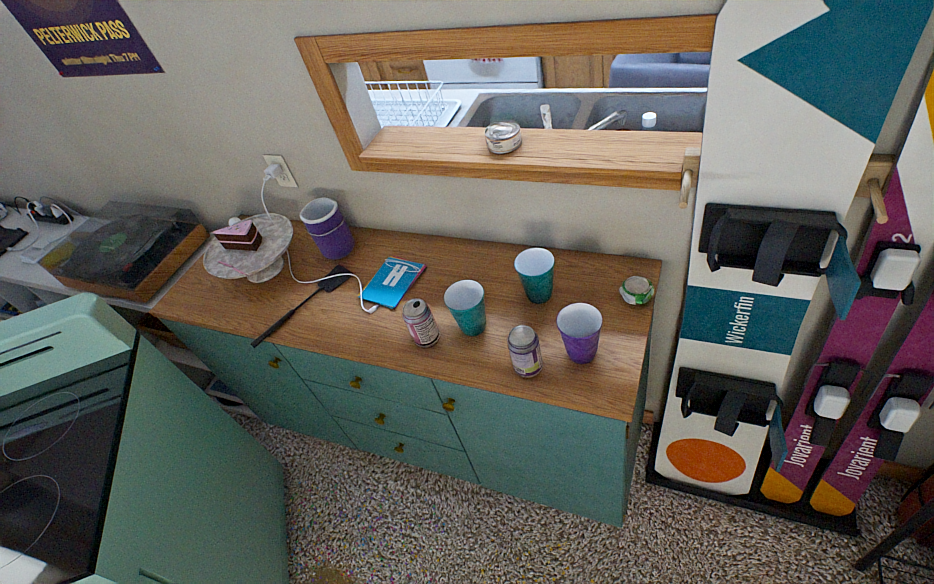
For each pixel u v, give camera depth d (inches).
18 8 56.62
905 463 62.38
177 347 82.69
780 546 62.25
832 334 46.27
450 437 58.17
